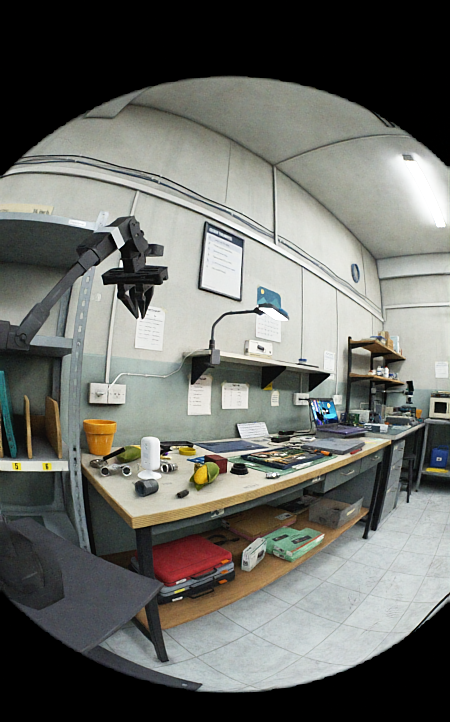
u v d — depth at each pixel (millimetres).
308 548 1281
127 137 1107
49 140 732
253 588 979
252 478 947
